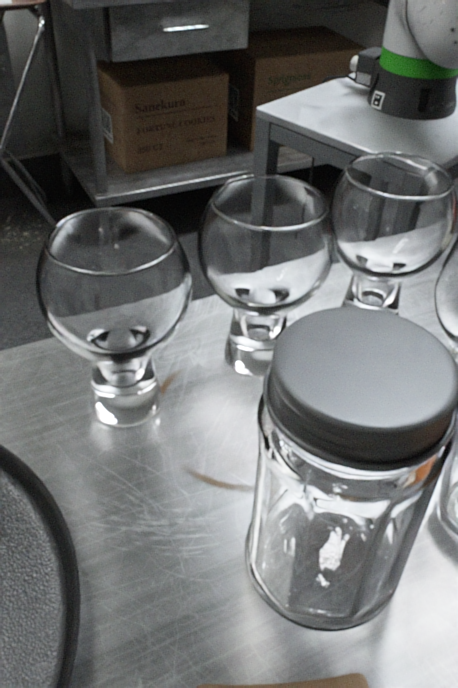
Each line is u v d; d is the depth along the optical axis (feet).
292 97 3.819
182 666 1.219
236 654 1.239
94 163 6.905
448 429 1.019
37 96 8.075
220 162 7.893
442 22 2.825
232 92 8.209
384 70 3.620
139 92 7.044
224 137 7.890
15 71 7.790
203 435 1.659
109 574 1.356
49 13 7.340
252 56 7.508
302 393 0.959
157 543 1.416
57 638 1.231
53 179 8.786
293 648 1.252
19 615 1.265
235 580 1.356
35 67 7.864
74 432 1.651
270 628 1.280
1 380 1.785
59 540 1.370
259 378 1.829
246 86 7.817
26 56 7.746
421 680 1.215
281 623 1.289
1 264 7.441
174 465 1.582
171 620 1.286
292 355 1.024
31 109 8.136
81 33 6.070
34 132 8.323
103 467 1.569
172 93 7.233
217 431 1.671
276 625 1.286
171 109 7.341
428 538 1.450
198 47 6.585
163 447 1.624
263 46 7.824
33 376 1.802
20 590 1.305
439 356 1.035
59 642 1.225
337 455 0.959
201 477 1.553
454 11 2.780
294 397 0.956
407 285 2.208
